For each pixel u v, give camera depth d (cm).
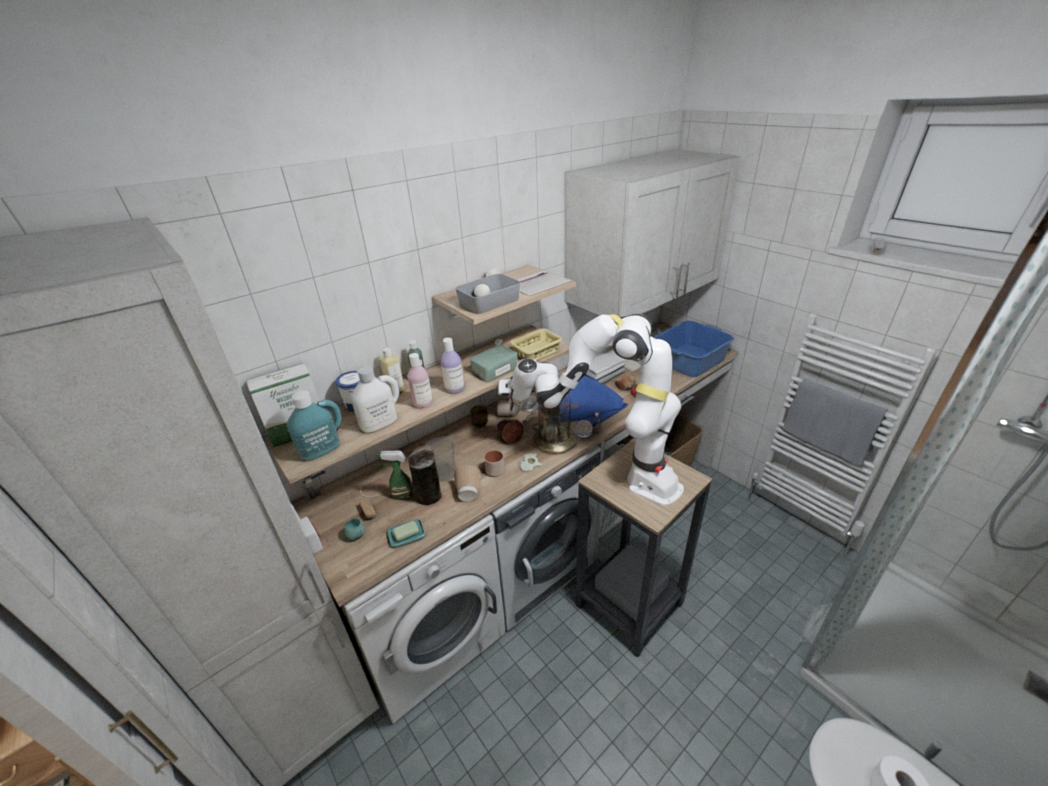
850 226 220.7
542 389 185.6
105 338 97.8
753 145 231.7
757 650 228.8
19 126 114.3
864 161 201.8
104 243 112.8
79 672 105.9
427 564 178.4
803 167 219.2
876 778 148.1
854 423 234.0
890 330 217.7
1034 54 161.8
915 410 222.5
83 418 101.0
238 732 161.5
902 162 208.1
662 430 183.8
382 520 186.4
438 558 181.0
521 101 190.8
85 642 104.0
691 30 233.1
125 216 130.0
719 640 233.3
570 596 255.4
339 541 178.8
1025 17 160.8
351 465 208.3
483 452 216.8
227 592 138.4
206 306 149.8
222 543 131.4
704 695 213.8
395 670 187.6
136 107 124.0
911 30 179.3
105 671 109.3
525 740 202.2
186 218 138.0
